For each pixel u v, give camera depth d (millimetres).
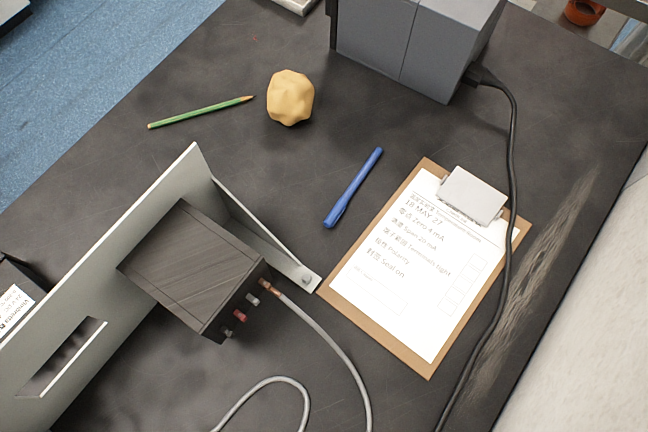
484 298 556
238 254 435
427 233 583
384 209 595
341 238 584
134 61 1743
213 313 415
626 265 461
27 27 1805
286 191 609
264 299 557
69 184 614
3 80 1715
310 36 703
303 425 501
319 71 679
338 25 641
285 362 530
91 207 602
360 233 587
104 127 646
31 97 1687
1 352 362
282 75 617
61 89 1699
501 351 534
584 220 592
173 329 545
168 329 545
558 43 695
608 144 631
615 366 365
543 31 703
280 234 587
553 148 630
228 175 618
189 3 1845
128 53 1757
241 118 651
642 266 428
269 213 598
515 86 667
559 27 706
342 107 656
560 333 506
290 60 687
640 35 1370
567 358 452
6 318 507
